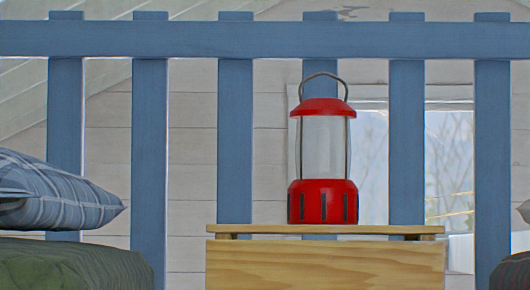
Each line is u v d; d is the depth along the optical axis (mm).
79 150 3734
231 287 2281
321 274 2280
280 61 8475
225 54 3703
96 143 8464
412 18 3741
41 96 7981
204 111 8465
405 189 3717
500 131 3722
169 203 8438
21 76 7337
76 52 3708
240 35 3705
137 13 3752
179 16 7995
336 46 3700
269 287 2280
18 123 8433
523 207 2456
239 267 2282
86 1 6701
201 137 8457
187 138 8458
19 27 3714
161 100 3739
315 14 3745
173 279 8414
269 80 8470
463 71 8457
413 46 3697
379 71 8464
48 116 3740
